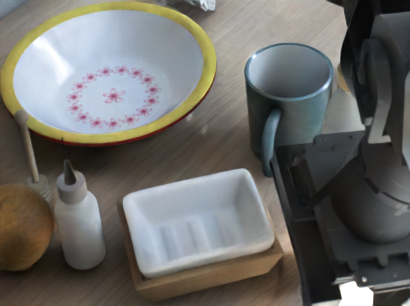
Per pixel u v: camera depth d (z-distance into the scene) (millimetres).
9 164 911
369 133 466
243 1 1108
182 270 756
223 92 982
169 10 1019
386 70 436
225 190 823
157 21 1017
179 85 968
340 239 558
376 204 531
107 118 949
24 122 808
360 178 533
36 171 848
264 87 910
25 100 927
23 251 755
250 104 863
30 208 763
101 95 977
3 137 941
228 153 911
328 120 697
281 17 1080
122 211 809
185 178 887
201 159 906
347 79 538
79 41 1017
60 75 996
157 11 1020
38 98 952
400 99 426
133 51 1022
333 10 1087
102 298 783
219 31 1064
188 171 894
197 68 953
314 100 837
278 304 772
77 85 991
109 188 881
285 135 857
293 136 857
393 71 434
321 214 566
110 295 785
